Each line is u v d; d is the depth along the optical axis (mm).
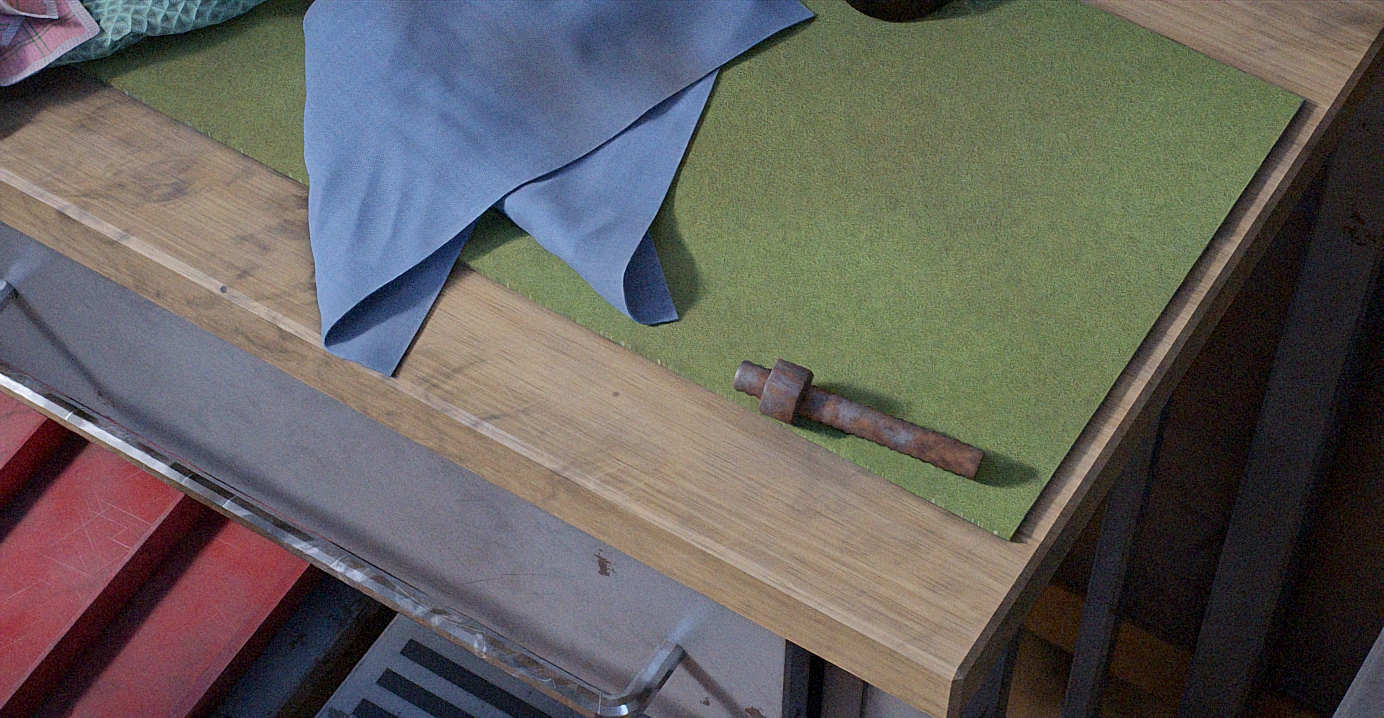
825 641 1024
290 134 1129
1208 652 1863
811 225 1103
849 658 1024
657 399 1060
